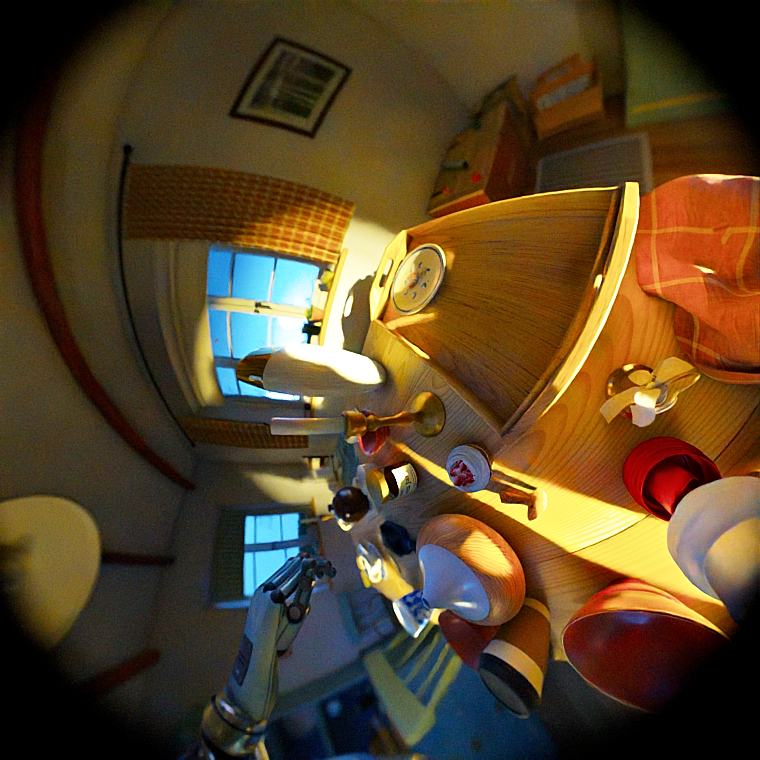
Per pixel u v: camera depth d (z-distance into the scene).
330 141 0.265
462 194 0.388
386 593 0.199
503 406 0.136
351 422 0.171
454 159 0.360
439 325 0.243
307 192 0.360
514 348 0.130
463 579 0.052
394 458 0.326
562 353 0.070
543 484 0.074
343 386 0.298
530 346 0.112
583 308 0.051
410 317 0.319
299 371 0.254
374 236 0.669
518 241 0.106
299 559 0.096
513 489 0.101
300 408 1.321
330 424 0.163
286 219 0.411
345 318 0.882
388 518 0.300
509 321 0.135
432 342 0.257
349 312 0.872
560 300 0.078
